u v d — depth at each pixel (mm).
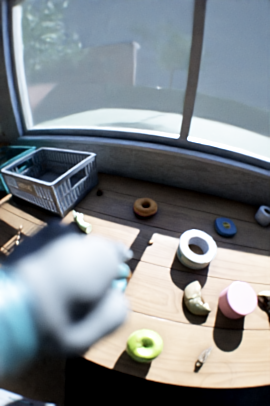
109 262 99
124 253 126
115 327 86
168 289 397
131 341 247
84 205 667
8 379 428
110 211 645
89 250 97
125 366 236
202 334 291
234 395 421
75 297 73
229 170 679
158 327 314
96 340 77
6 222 551
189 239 492
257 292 362
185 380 204
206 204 707
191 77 520
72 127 854
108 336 83
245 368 199
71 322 71
